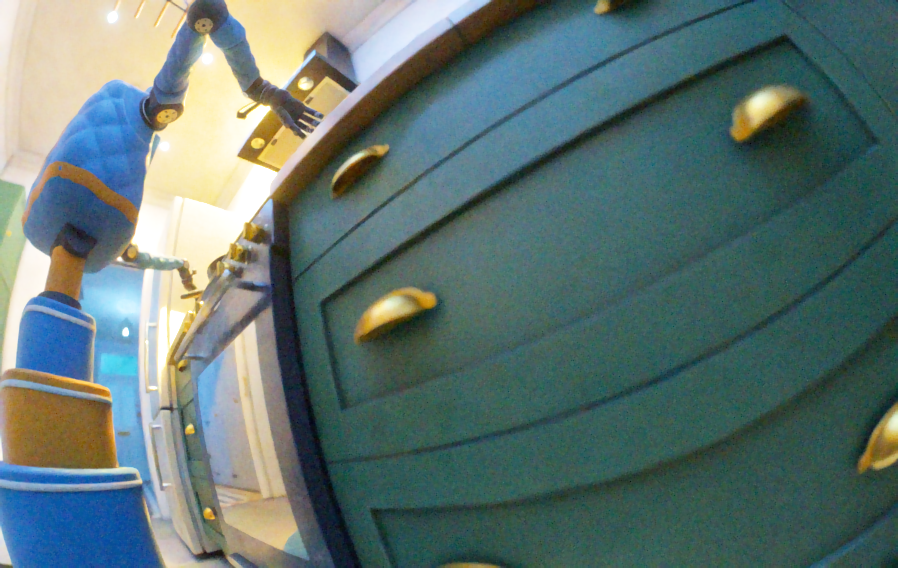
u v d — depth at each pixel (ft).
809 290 0.404
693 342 0.573
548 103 0.862
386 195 1.184
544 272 0.837
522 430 0.769
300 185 1.565
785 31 0.369
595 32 0.787
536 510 0.722
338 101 3.581
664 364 0.604
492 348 0.886
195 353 2.171
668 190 0.670
